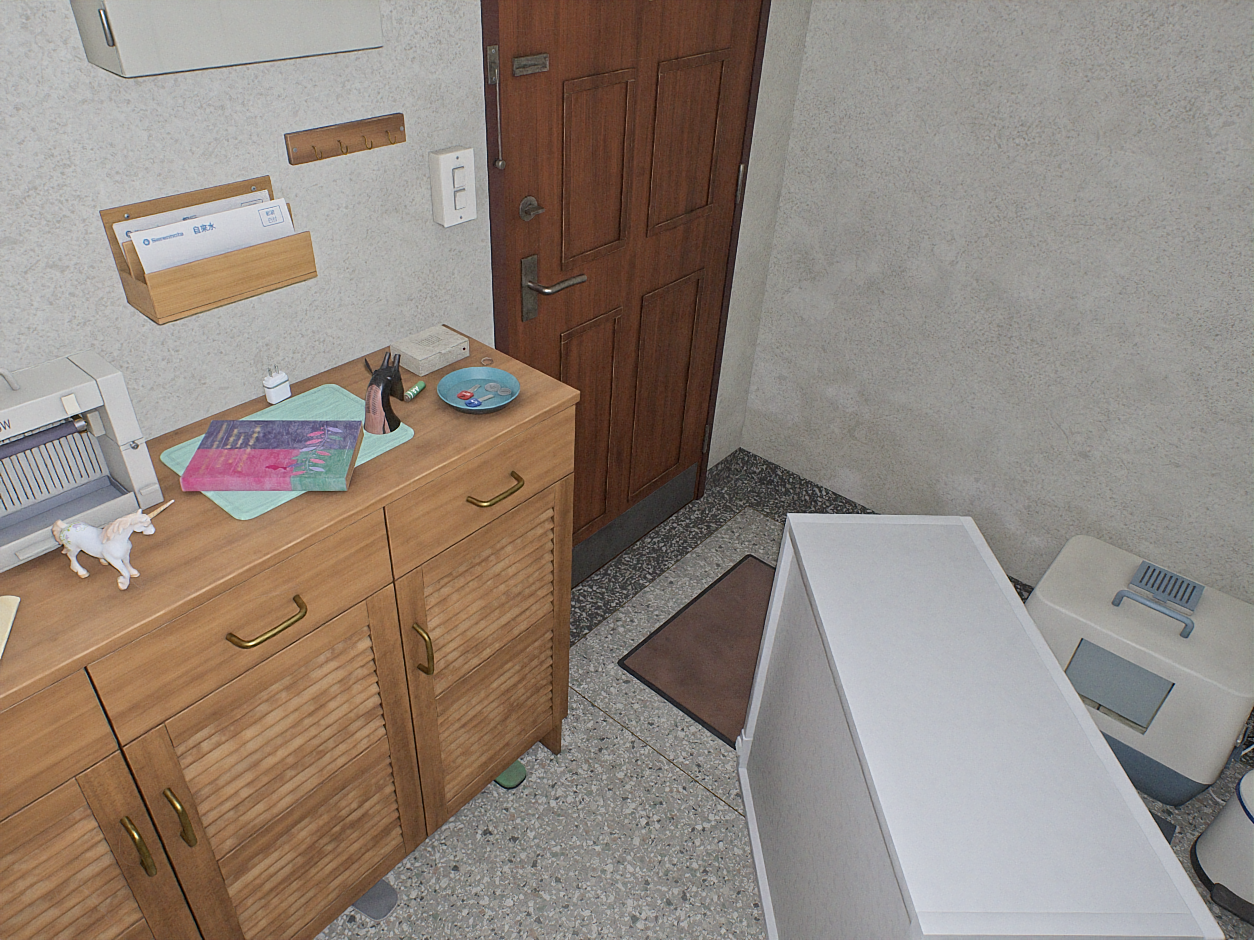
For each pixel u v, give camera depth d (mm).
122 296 1210
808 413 2730
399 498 1251
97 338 1208
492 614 1573
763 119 2248
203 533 1135
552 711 1900
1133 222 1940
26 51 1021
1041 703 1279
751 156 2277
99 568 1075
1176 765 1952
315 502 1198
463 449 1318
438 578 1396
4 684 929
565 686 1896
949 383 2378
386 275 1534
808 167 2386
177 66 1055
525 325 1868
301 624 1206
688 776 2028
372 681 1380
